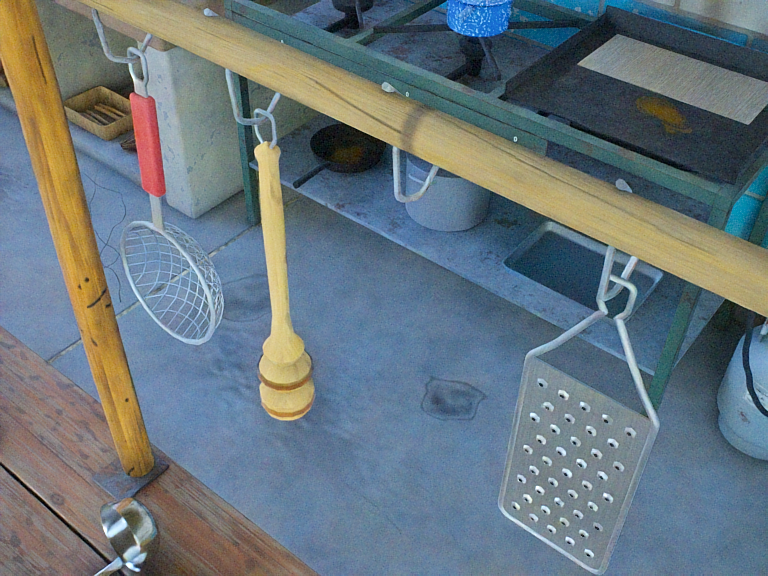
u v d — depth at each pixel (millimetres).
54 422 1135
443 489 2083
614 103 1931
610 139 1923
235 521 1029
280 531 1988
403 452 2163
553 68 2048
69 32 3089
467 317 2534
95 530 1017
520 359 2411
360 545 1965
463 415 2256
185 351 2407
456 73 2212
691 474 2133
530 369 568
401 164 2685
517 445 622
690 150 1792
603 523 605
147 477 1068
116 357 933
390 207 2516
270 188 642
